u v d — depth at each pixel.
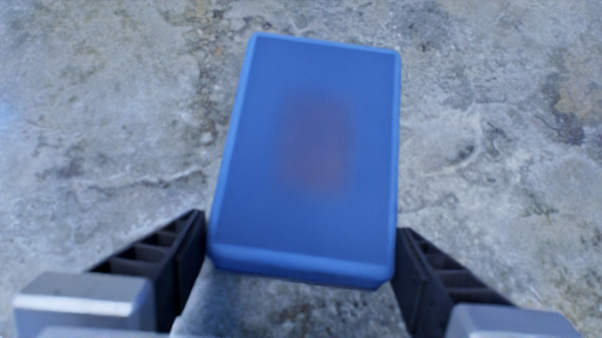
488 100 0.204
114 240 0.167
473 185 0.185
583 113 0.204
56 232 0.167
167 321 0.109
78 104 0.190
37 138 0.183
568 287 0.169
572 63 0.216
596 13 0.231
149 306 0.090
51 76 0.196
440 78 0.208
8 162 0.177
